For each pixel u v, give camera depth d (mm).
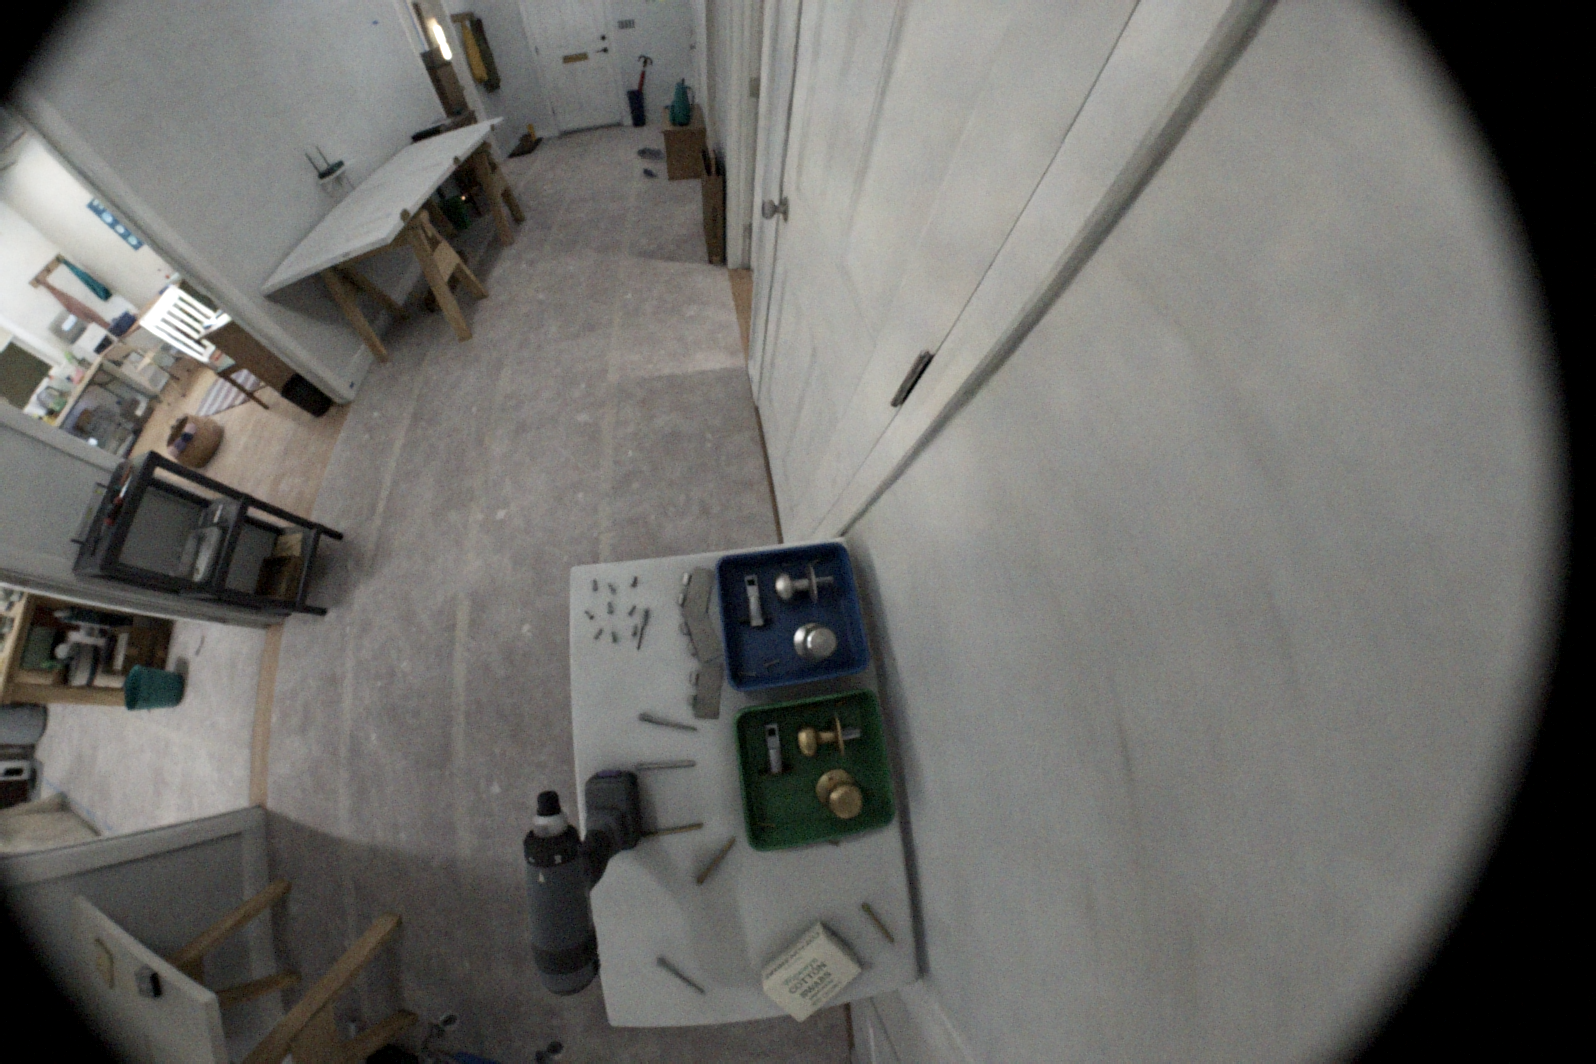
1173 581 143
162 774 760
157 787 724
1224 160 76
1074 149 140
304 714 1036
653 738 502
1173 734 132
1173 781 126
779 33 550
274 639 1149
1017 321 227
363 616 1234
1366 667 50
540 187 2822
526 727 1118
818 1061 632
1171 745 132
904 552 481
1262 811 76
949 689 380
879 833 443
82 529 412
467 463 1545
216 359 2021
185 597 733
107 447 1439
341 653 1162
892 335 438
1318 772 58
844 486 692
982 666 322
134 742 776
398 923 744
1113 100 105
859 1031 618
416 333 1947
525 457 1559
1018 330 234
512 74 2815
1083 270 172
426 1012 613
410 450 1575
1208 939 75
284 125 927
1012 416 264
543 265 2193
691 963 359
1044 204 175
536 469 1534
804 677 514
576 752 489
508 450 1573
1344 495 62
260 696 1034
